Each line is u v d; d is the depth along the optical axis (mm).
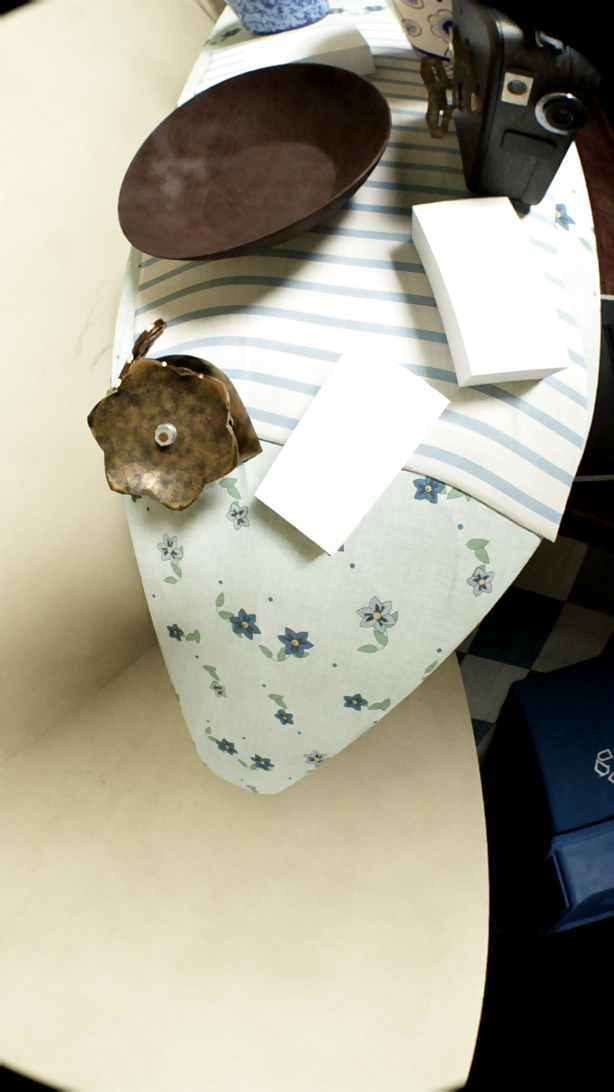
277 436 184
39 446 261
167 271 180
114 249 241
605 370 417
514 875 1064
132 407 136
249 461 196
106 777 296
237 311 171
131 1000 73
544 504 130
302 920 170
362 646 198
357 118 77
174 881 198
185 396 135
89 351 275
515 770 816
